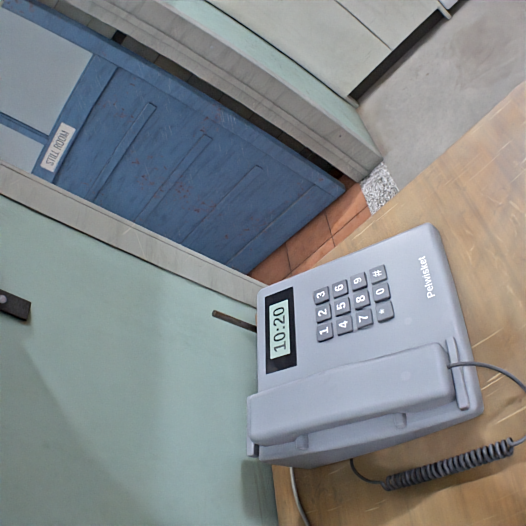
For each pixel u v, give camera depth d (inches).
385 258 16.64
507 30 55.30
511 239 13.86
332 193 72.70
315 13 65.35
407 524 12.51
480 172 15.95
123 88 56.31
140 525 13.36
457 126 58.01
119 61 52.70
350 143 65.71
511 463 10.80
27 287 16.22
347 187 73.20
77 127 59.60
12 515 10.64
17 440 12.39
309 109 61.00
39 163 63.53
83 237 19.84
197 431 17.65
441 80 63.92
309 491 16.41
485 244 14.69
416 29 70.56
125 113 59.35
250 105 59.69
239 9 63.82
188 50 52.52
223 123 61.57
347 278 17.21
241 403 20.22
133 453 15.10
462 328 13.70
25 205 18.32
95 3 46.18
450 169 17.28
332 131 63.95
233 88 57.55
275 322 18.10
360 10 65.30
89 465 13.64
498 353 12.74
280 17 65.46
